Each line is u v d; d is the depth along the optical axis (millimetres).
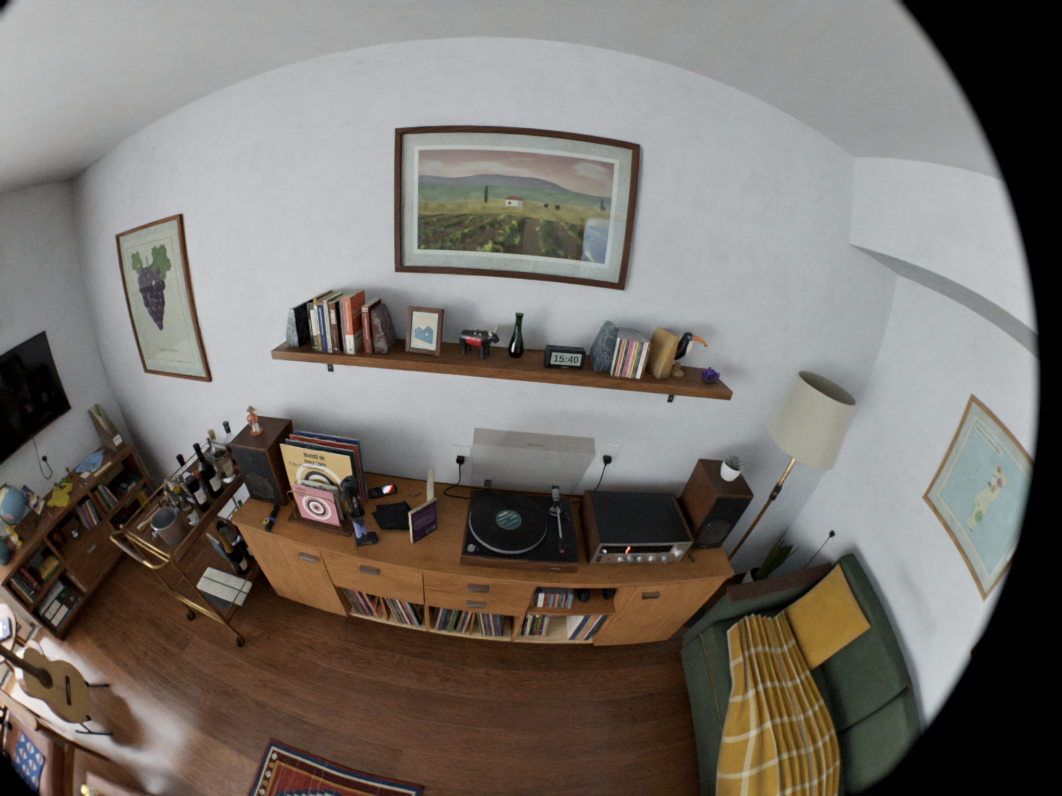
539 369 1081
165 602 1396
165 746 625
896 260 527
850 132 454
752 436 1245
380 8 582
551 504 1360
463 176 997
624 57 723
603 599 1301
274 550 1319
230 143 1006
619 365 1038
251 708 1015
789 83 454
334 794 714
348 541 1248
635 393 1251
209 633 1323
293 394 1492
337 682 1255
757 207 847
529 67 802
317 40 714
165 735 681
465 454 1483
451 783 831
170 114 934
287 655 1337
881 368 881
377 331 1119
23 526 837
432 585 1223
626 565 1142
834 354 987
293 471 1305
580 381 1052
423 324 1138
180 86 732
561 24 631
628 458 1389
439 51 809
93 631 981
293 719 1025
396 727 1078
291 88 897
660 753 815
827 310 921
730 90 675
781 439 968
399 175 1006
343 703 1157
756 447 1266
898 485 670
